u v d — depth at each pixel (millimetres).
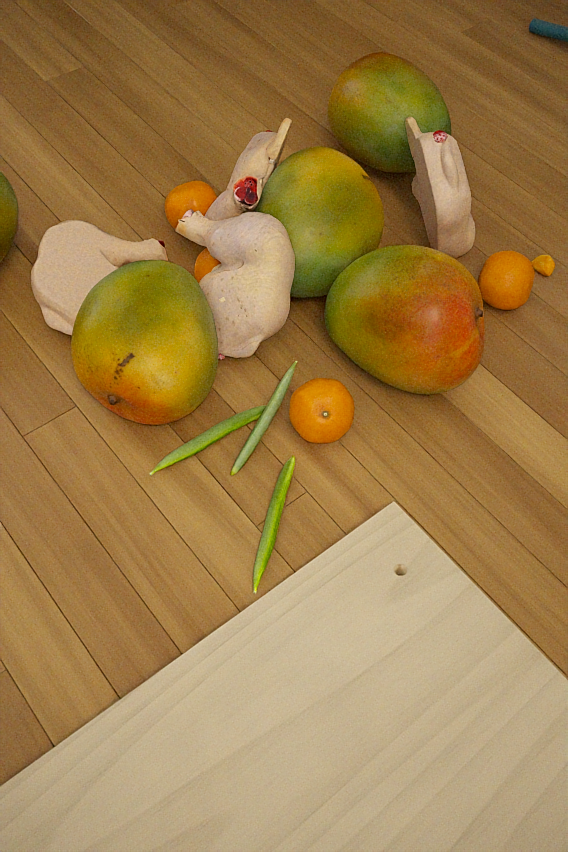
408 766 597
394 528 702
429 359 728
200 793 584
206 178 976
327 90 1074
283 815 577
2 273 883
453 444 777
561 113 1059
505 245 925
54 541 712
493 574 705
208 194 884
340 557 686
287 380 789
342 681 630
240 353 799
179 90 1067
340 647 644
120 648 662
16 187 958
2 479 745
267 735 607
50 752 596
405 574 679
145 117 1035
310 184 797
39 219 930
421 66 1109
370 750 603
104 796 581
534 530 729
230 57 1109
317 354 833
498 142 1024
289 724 611
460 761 600
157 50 1114
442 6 1191
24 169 976
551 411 801
